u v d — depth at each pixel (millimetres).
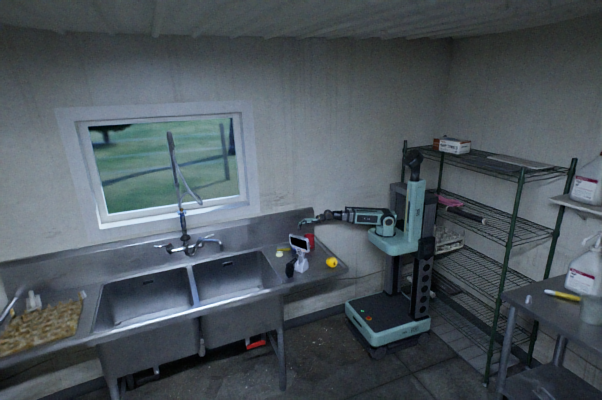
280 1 1244
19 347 1829
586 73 2125
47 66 1992
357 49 2636
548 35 2273
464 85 2882
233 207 2625
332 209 2985
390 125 2948
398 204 2905
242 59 2352
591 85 2111
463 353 2872
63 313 2055
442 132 3169
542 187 2428
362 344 2921
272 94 2495
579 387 2341
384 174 3080
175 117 2391
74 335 1909
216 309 2096
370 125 2875
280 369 2503
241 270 2725
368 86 2762
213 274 2645
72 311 2067
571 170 2210
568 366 2502
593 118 2119
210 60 2282
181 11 1389
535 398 2244
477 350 2900
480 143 2823
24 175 2102
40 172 2125
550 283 2216
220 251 2655
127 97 2172
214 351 2957
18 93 1984
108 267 2385
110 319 2399
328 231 3039
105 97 2130
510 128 2573
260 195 2693
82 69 2050
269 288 2204
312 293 3177
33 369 2463
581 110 2163
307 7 1377
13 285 2213
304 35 2303
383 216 2636
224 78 2345
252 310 2243
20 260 2204
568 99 2214
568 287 2140
